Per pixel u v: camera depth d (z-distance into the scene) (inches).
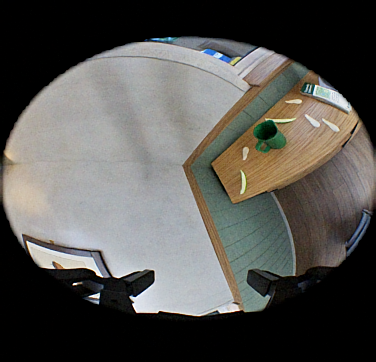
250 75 4.33
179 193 17.71
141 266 7.29
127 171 16.18
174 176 19.81
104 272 3.92
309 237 15.59
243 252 13.34
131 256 7.94
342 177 9.42
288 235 22.00
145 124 11.12
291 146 8.98
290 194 28.57
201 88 7.09
